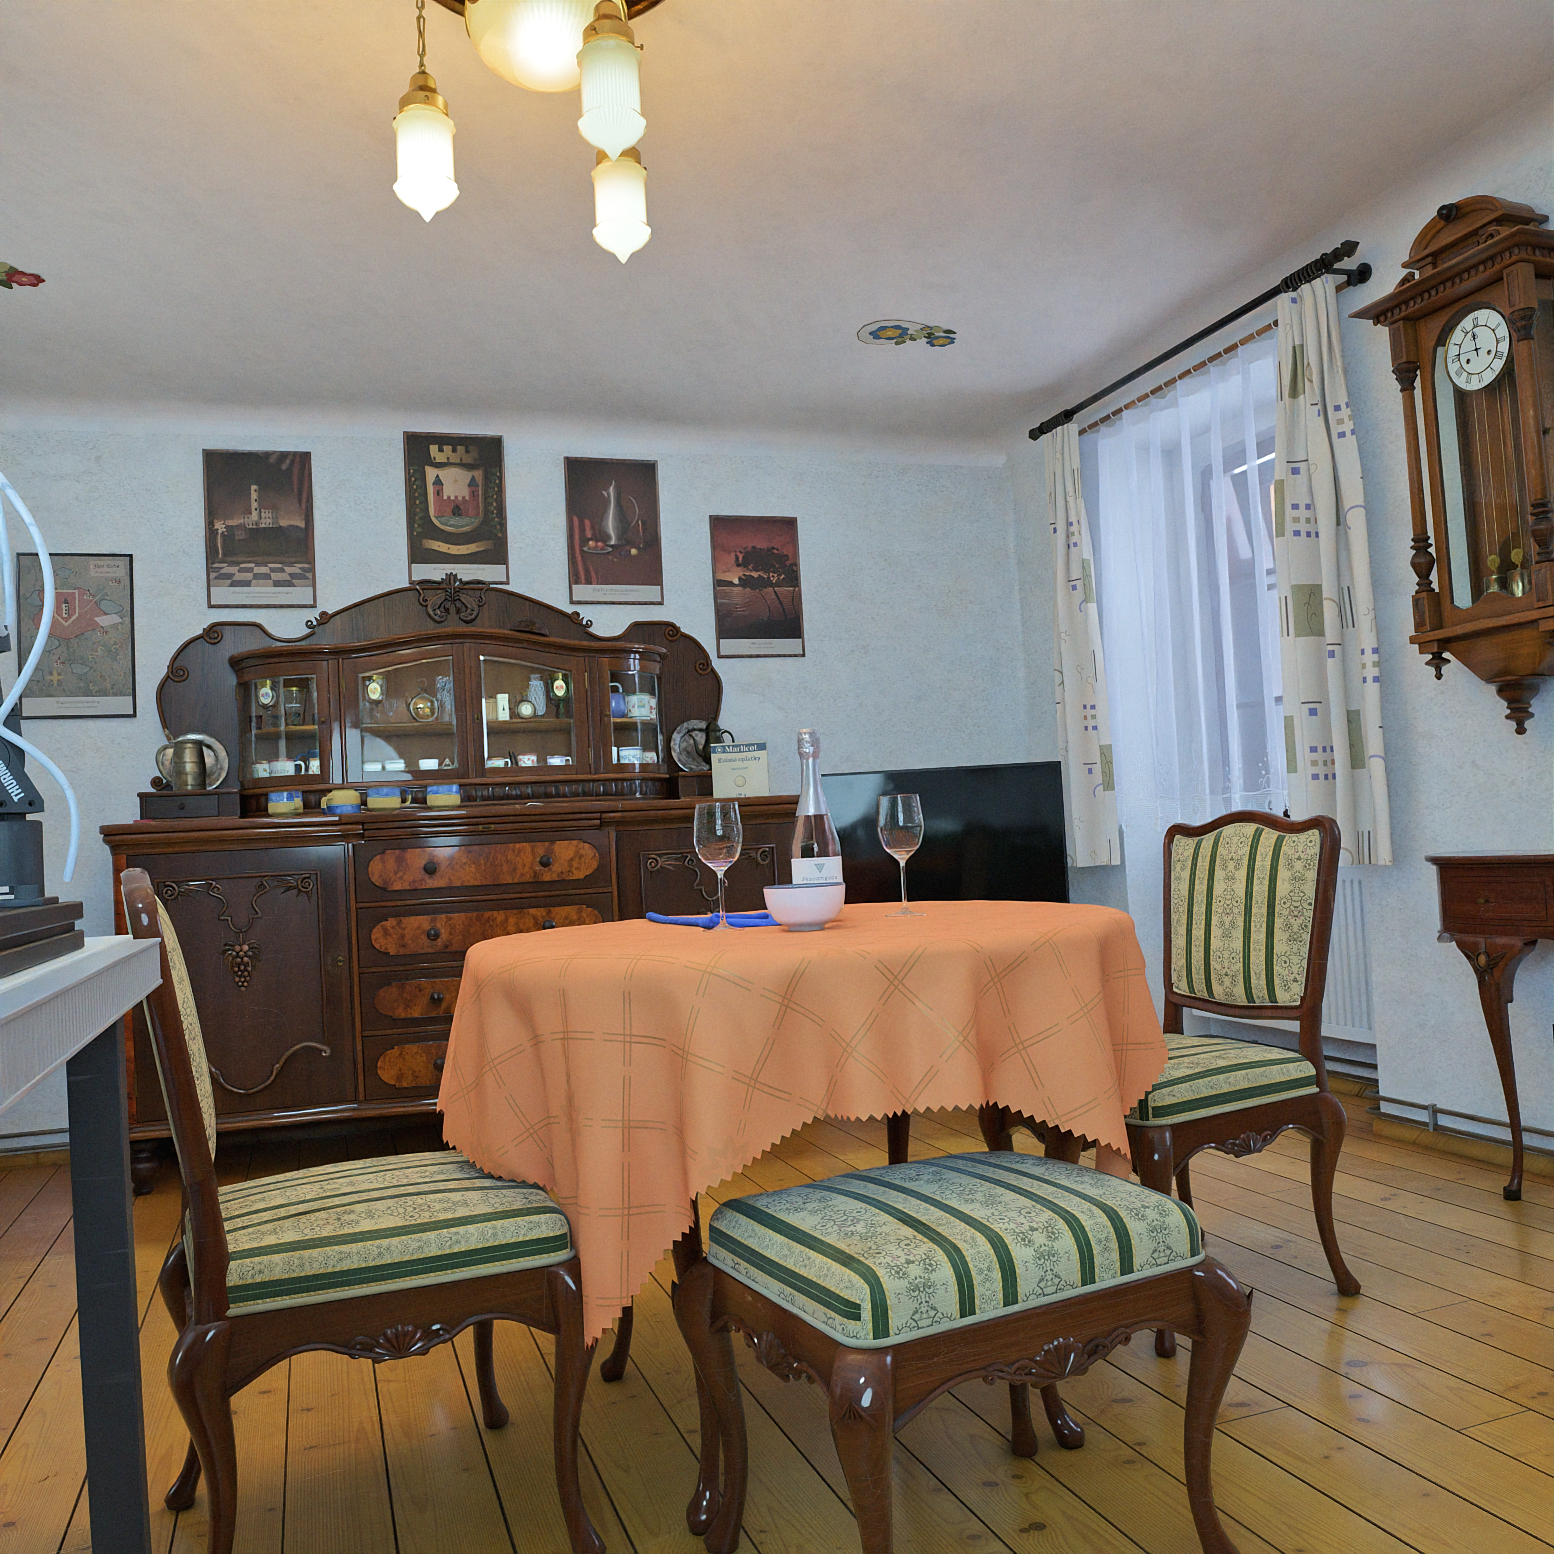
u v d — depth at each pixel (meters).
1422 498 3.226
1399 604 3.519
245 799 4.240
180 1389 1.496
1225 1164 3.434
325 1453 2.020
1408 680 3.501
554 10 2.095
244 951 3.804
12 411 4.243
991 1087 1.702
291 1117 3.813
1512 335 2.983
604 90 1.977
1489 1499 1.681
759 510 5.084
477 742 4.306
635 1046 1.648
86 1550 1.746
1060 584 4.736
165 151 2.824
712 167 3.051
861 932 1.948
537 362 4.220
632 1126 1.645
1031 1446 1.886
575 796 4.397
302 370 4.161
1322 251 3.645
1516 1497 1.680
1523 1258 2.573
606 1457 1.967
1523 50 2.706
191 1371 1.497
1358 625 3.505
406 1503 1.850
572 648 4.415
